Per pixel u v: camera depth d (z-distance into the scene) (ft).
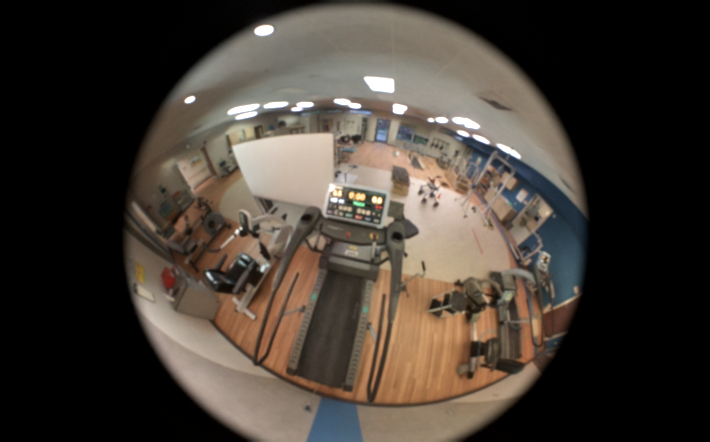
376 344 2.552
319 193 5.118
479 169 18.037
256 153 4.060
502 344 2.892
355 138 21.957
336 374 3.016
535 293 4.621
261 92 4.571
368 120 25.654
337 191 3.519
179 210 8.036
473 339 3.638
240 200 10.170
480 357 3.073
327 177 4.422
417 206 11.128
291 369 2.848
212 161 11.544
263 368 2.747
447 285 6.274
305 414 1.241
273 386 1.990
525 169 6.456
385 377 3.304
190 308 2.296
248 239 7.290
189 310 2.211
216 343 2.215
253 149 3.909
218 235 7.121
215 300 3.905
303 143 3.523
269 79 3.020
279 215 9.015
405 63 2.129
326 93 8.895
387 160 19.456
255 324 4.167
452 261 7.409
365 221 3.560
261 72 2.034
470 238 9.056
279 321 2.681
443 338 4.309
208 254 5.905
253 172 4.959
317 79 4.599
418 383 2.937
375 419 1.434
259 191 5.981
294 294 5.542
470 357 3.112
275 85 4.139
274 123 20.812
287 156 4.015
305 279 6.132
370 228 3.631
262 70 1.907
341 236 3.366
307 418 1.097
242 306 4.255
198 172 12.343
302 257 6.944
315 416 1.268
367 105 18.096
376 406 2.200
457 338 4.175
